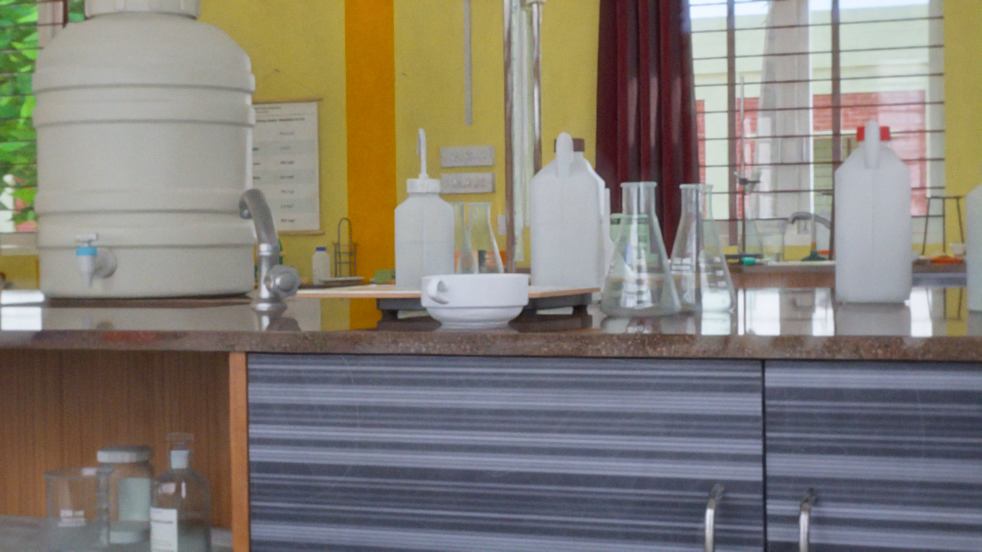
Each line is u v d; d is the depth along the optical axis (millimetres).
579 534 1666
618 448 1650
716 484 1611
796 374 1584
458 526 1714
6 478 2420
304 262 8565
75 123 2851
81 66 2843
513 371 1688
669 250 7701
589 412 1660
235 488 1807
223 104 2901
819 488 1579
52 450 2390
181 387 2311
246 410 1801
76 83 2844
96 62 2838
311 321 1969
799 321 1810
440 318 1833
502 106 8155
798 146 7835
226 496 2288
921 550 1546
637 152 7855
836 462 1572
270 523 1793
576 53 8012
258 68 8637
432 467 1723
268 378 1790
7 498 2420
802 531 1553
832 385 1572
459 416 1710
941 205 7560
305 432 1775
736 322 1808
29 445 2404
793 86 7791
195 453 2305
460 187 8193
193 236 2862
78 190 2853
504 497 1695
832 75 7601
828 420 1574
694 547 1624
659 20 7817
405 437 1733
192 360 2303
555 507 1675
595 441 1658
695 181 7728
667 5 7685
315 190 8511
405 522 1735
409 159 8340
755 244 7872
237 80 2931
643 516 1642
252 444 1798
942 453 1537
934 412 1539
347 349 1741
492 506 1699
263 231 2459
